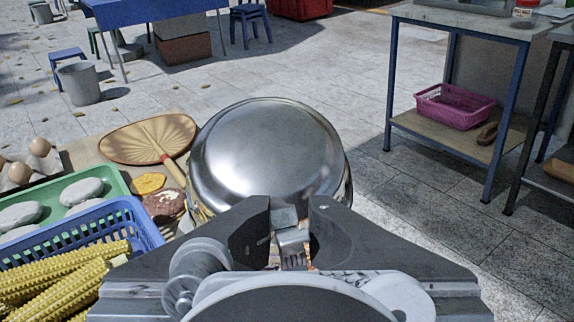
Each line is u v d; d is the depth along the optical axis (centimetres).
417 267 10.7
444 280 10.1
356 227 13.8
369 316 6.6
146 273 10.4
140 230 60.0
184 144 89.0
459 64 223.6
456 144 181.5
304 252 16.8
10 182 76.1
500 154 162.2
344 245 13.5
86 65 319.6
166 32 367.4
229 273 8.2
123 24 320.7
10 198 72.7
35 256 55.7
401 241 12.5
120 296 9.8
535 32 133.4
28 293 48.4
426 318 7.7
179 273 8.5
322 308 6.3
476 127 193.6
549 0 167.3
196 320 6.8
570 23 133.4
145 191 75.6
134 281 10.1
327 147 19.8
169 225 67.1
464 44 216.3
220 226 13.9
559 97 180.5
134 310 9.2
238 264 11.0
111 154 87.4
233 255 13.4
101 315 9.0
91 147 93.6
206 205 18.9
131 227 67.3
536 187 152.9
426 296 7.6
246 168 18.7
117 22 317.6
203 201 18.9
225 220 14.5
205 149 19.7
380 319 6.8
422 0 179.8
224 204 18.6
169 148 88.2
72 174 78.1
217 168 18.9
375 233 13.2
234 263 11.0
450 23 156.3
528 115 200.7
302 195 18.4
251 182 18.3
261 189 18.2
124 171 83.1
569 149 170.8
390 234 13.1
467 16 158.1
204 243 9.5
